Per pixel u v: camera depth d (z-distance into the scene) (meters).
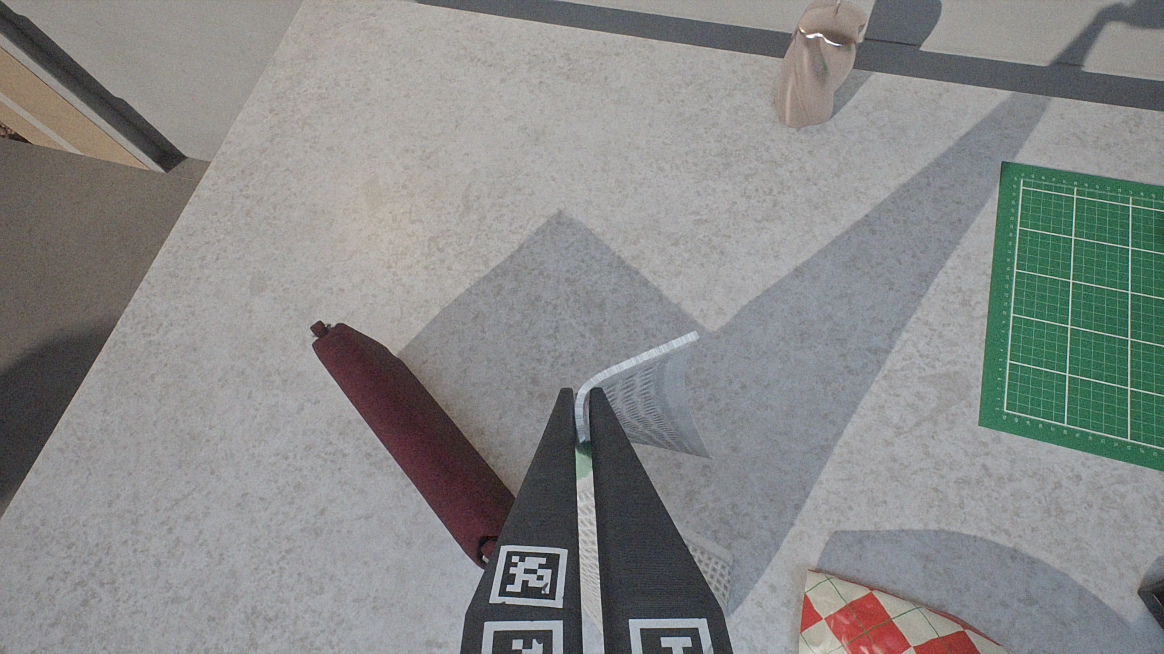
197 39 1.310
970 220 0.671
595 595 0.366
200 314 0.723
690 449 0.400
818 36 0.620
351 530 0.617
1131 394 0.589
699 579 0.128
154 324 0.725
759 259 0.679
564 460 0.159
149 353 0.711
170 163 1.930
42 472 0.672
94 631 0.607
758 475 0.598
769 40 0.900
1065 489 0.568
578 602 0.126
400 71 0.828
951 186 0.687
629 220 0.712
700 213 0.706
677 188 0.721
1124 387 0.592
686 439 0.364
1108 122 0.697
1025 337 0.618
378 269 0.722
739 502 0.591
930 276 0.653
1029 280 0.638
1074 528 0.556
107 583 0.623
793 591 0.559
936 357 0.622
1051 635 0.529
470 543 0.457
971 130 0.710
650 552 0.133
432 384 0.664
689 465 0.607
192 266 0.748
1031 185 0.676
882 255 0.666
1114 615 0.530
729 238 0.692
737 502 0.591
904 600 0.510
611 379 0.193
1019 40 0.786
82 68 1.589
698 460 0.608
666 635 0.117
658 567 0.130
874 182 0.699
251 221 0.764
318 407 0.667
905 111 0.728
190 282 0.740
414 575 0.596
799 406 0.617
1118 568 0.542
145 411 0.686
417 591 0.590
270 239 0.752
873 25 0.822
